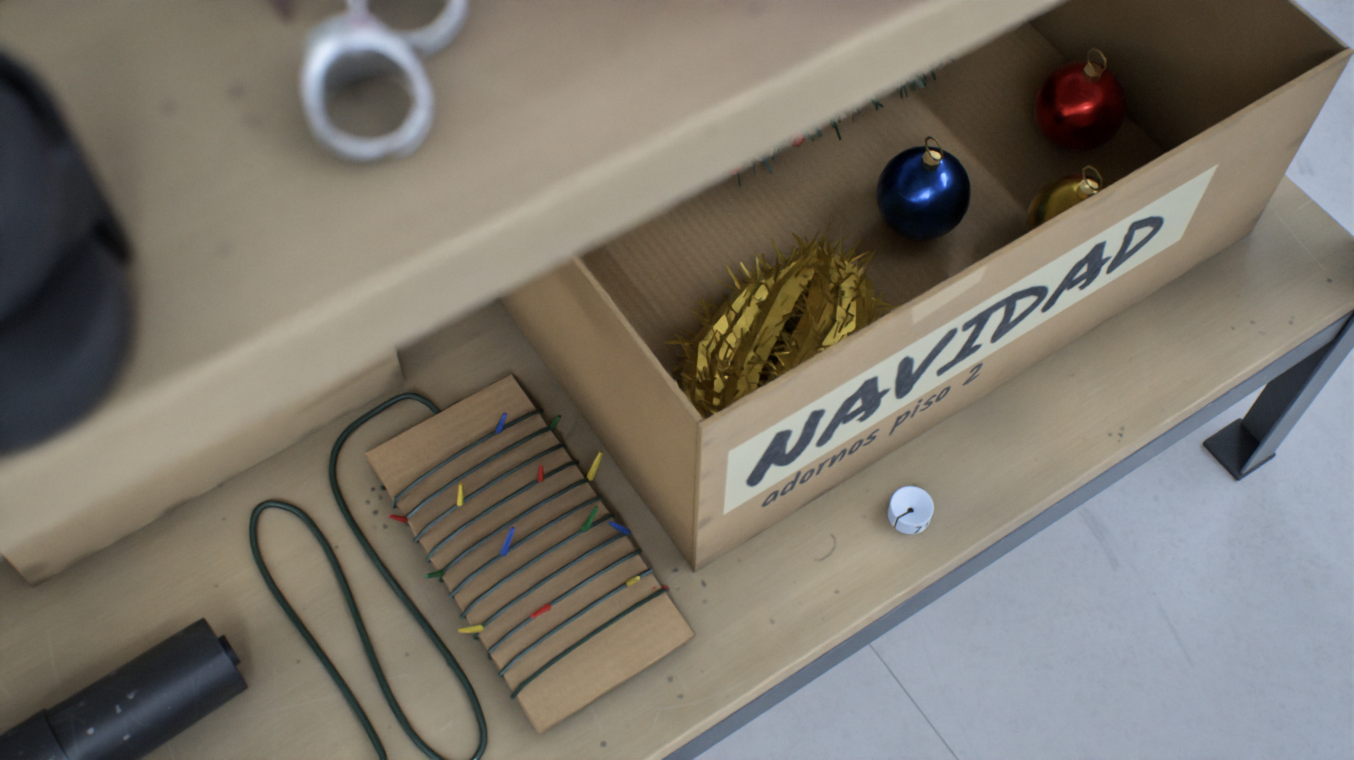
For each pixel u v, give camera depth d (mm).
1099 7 987
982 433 893
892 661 1081
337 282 281
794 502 852
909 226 927
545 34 314
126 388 269
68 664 815
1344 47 827
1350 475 1161
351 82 307
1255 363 920
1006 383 911
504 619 815
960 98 1023
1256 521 1140
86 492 277
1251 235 970
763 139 321
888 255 954
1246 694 1069
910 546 855
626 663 803
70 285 260
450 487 857
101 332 258
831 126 1009
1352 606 1105
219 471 861
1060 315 875
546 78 308
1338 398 1197
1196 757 1046
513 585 826
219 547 851
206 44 312
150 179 294
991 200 978
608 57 311
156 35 313
